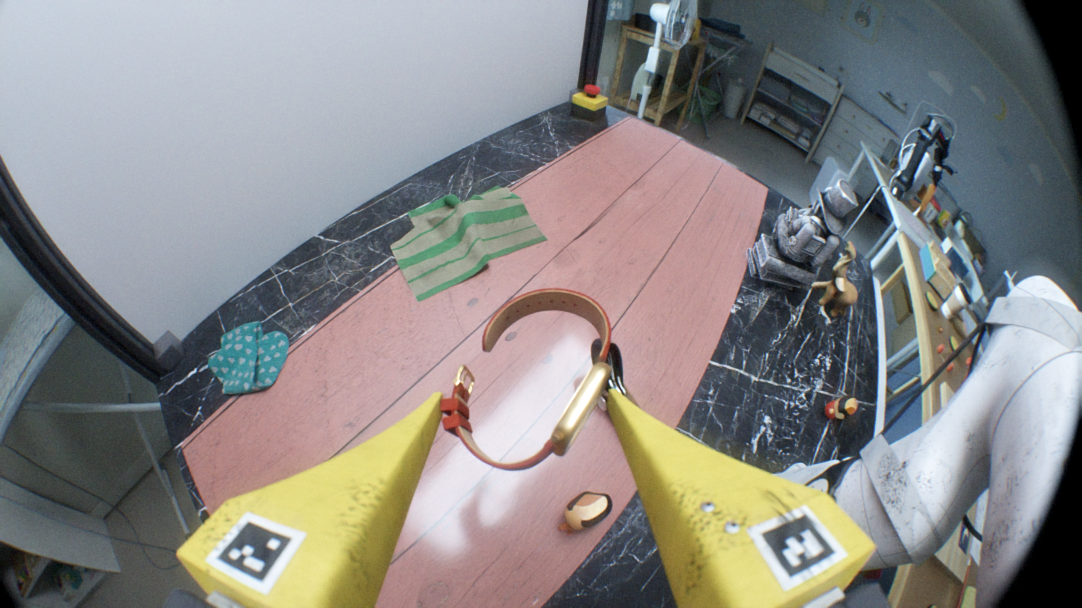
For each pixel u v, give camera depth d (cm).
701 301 44.2
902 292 128.2
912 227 68.2
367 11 34.7
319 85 37.0
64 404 26.8
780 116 258.5
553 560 25.0
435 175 61.0
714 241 52.2
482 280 45.6
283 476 28.1
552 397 35.8
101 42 10.1
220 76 25.4
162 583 44.3
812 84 193.5
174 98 22.1
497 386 36.5
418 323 41.2
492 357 38.7
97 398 49.8
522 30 57.9
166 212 28.0
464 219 48.2
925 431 9.2
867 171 198.2
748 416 33.4
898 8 85.2
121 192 21.3
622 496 28.9
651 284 45.9
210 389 33.1
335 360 37.5
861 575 39.8
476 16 48.2
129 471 63.4
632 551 25.2
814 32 182.9
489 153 66.1
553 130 73.6
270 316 40.9
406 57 44.5
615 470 30.6
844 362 36.8
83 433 44.0
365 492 6.8
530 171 62.2
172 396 31.3
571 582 23.5
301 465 29.2
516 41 58.8
